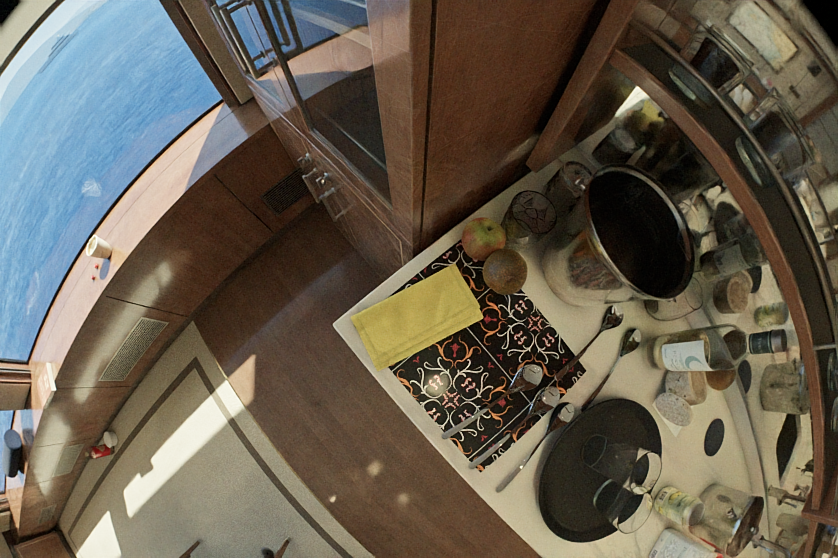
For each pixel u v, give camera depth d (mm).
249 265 1461
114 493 1240
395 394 467
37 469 694
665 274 331
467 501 1285
